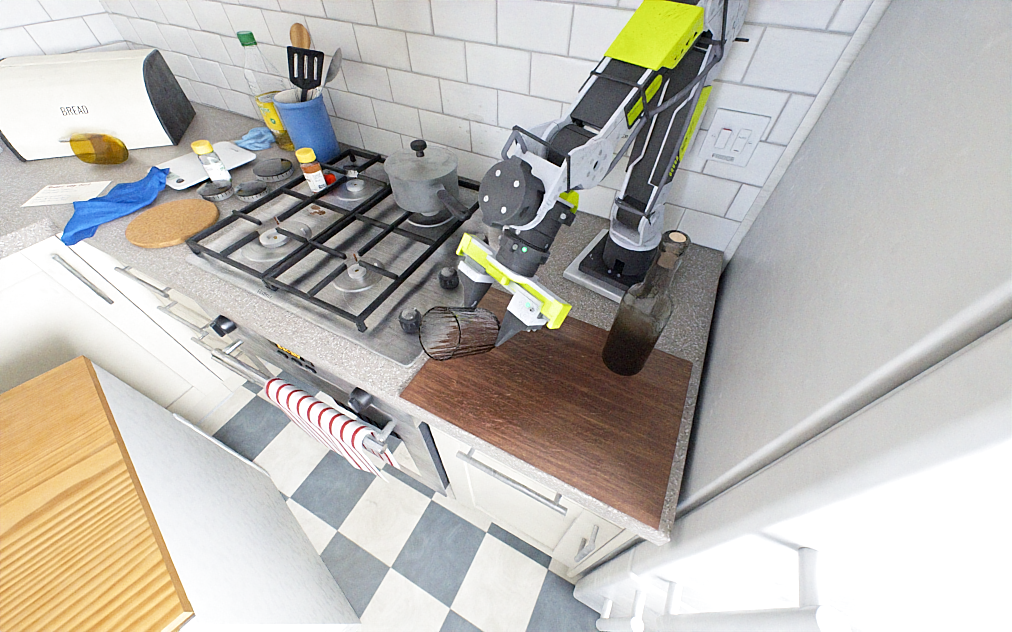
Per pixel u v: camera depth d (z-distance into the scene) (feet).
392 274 2.180
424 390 1.839
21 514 1.821
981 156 0.712
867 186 1.093
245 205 2.909
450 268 2.254
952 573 0.755
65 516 1.819
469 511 4.178
